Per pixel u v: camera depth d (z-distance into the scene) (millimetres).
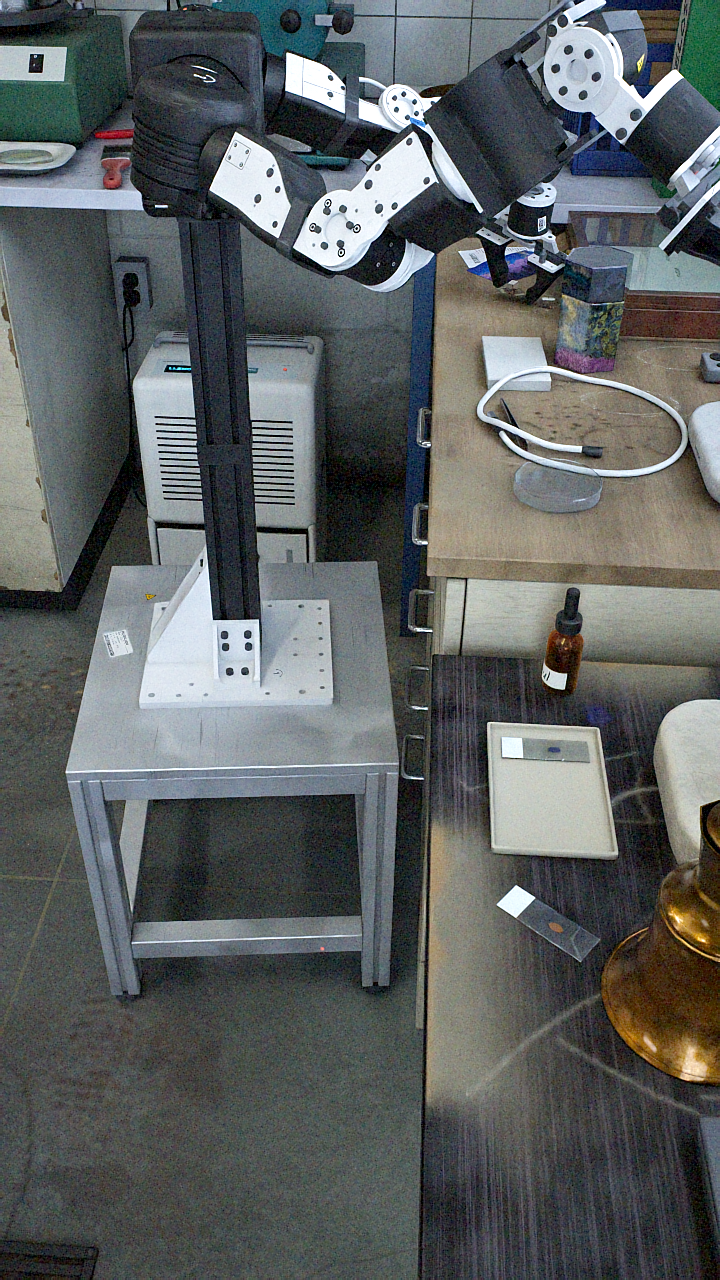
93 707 1446
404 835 1911
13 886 1814
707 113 757
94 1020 1622
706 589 1057
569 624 1002
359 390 2714
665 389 1343
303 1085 1545
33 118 1927
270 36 1826
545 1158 698
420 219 830
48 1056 1575
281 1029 1613
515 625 1096
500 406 1302
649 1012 753
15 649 2302
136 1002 1646
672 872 746
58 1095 1530
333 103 1251
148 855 1869
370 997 1657
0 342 1977
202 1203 1416
